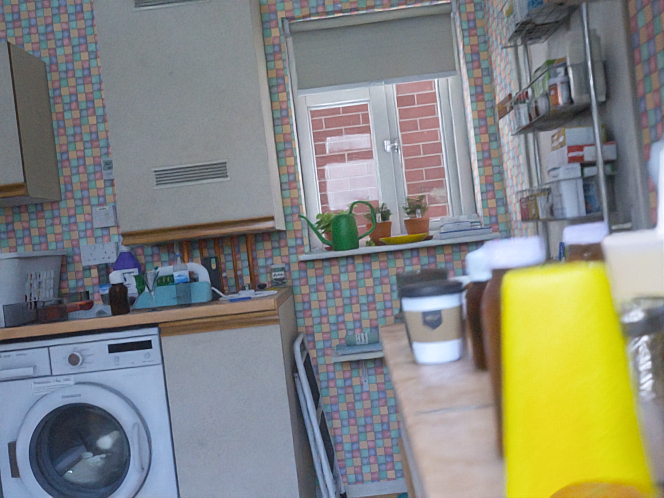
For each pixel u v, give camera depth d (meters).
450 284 0.867
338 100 2.959
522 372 0.383
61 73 2.858
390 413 2.836
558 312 0.370
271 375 2.267
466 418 0.617
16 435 2.320
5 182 2.552
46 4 2.855
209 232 2.458
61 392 2.269
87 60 2.853
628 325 0.423
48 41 2.857
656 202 1.414
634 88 1.446
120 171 2.475
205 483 2.281
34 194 2.619
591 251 0.676
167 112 2.465
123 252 2.771
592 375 0.366
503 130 2.671
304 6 2.817
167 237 2.464
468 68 2.798
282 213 2.772
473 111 2.800
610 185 1.663
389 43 2.880
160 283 2.595
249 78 2.452
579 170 1.571
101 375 2.305
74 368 2.304
